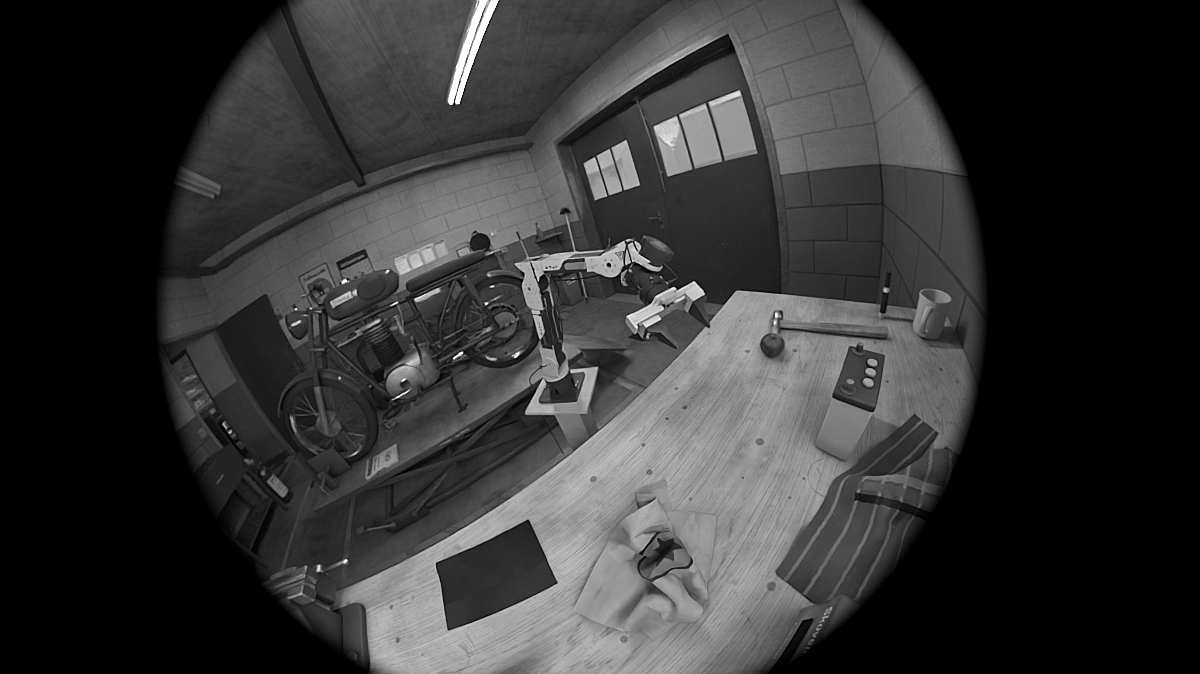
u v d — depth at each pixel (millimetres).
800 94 905
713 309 2415
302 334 922
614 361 2213
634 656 113
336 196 2194
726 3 847
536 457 1455
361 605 158
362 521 1073
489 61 1492
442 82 1519
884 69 299
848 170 899
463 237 3237
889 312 356
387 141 1970
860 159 804
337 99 1040
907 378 217
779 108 1063
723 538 209
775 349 438
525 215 3717
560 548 267
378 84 1159
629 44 1566
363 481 953
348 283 1035
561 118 2711
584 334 2913
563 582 218
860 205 922
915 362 224
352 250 2422
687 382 508
